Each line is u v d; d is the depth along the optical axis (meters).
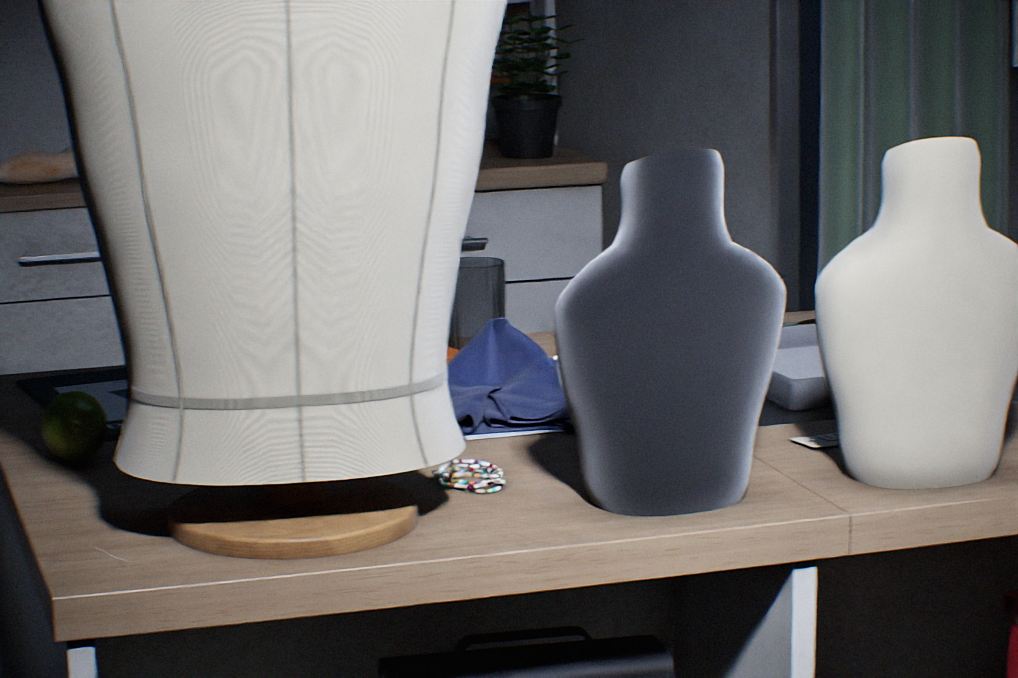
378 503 1.872
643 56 3.881
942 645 2.258
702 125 3.655
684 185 1.841
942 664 2.262
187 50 1.701
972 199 1.918
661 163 1.837
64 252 3.813
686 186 1.842
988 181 3.417
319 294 1.762
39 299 3.816
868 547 1.894
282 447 1.778
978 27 3.381
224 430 1.774
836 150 3.369
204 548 1.810
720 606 2.050
